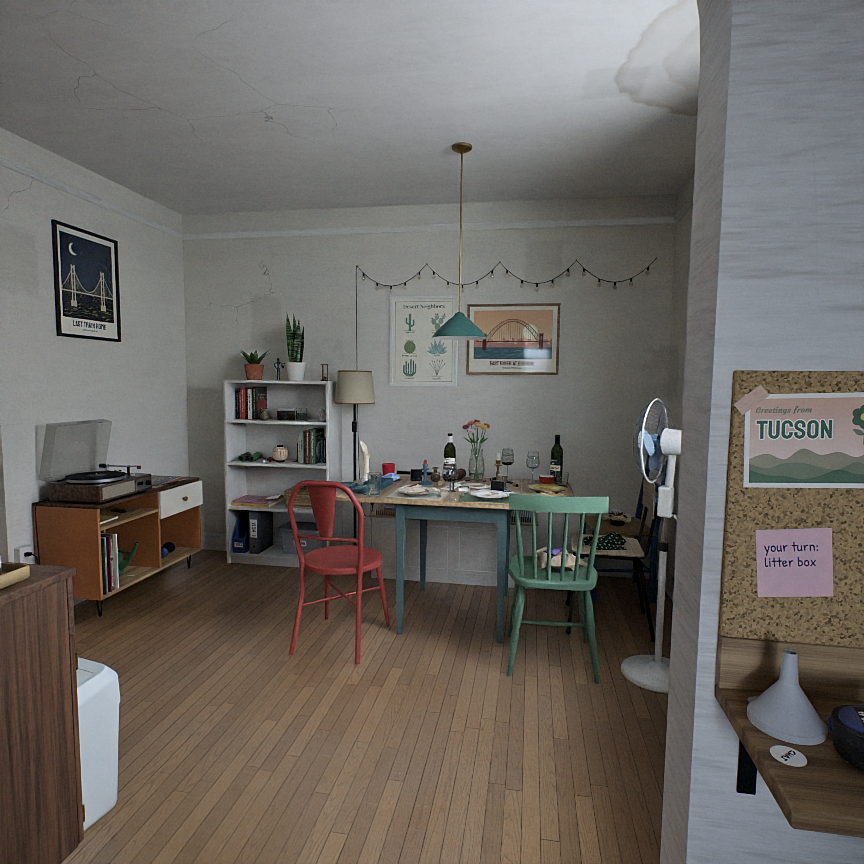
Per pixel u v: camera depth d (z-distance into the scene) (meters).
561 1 1.868
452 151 3.094
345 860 1.614
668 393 3.847
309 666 2.705
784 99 0.595
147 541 3.551
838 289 0.602
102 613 3.286
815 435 0.605
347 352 4.213
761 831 0.663
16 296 2.973
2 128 2.870
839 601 0.616
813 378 0.601
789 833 0.658
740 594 0.632
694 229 0.718
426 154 3.139
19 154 2.968
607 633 3.100
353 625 3.164
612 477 3.963
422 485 3.354
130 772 1.964
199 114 2.695
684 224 3.549
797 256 0.606
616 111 2.618
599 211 3.830
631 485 3.946
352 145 3.030
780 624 0.628
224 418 4.112
